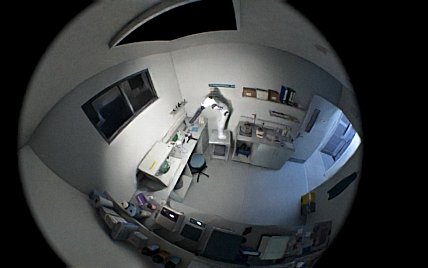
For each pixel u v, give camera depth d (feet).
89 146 2.550
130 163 4.535
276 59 2.853
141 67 3.703
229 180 7.358
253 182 6.735
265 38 1.444
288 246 1.387
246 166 7.794
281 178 6.138
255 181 6.739
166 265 1.052
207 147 10.017
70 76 0.731
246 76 4.562
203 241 2.907
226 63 4.480
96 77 2.089
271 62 3.160
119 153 3.883
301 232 1.504
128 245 1.494
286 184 5.645
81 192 2.139
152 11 0.374
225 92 5.949
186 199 7.000
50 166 1.030
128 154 4.360
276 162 6.042
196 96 7.088
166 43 2.407
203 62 4.940
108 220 1.652
